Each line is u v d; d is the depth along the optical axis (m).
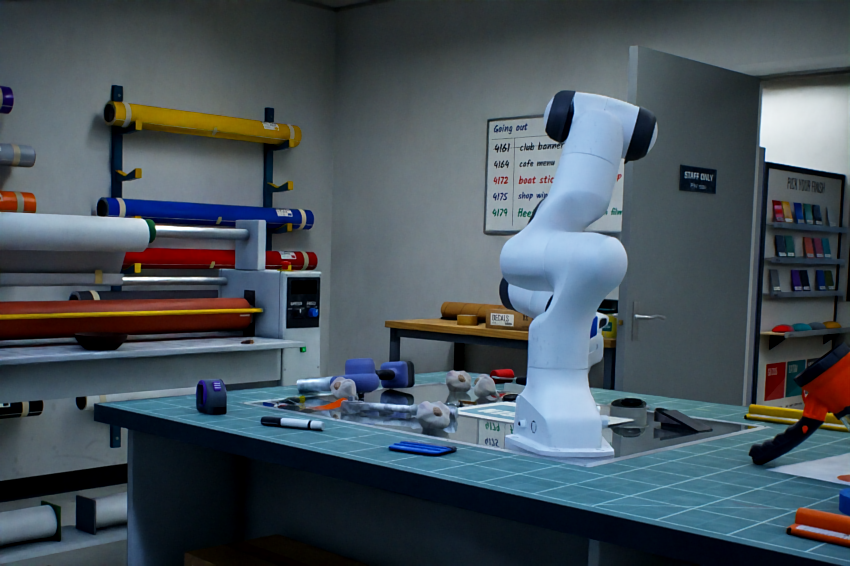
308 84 6.419
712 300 4.562
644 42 5.085
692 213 4.400
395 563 2.247
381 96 6.294
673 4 4.973
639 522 1.422
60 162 5.318
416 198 6.135
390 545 2.255
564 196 1.975
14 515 3.659
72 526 3.959
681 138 4.300
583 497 1.559
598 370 5.337
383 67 6.273
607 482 1.667
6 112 4.961
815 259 7.619
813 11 4.527
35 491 5.354
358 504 2.317
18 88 5.135
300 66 6.365
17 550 3.632
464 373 2.710
